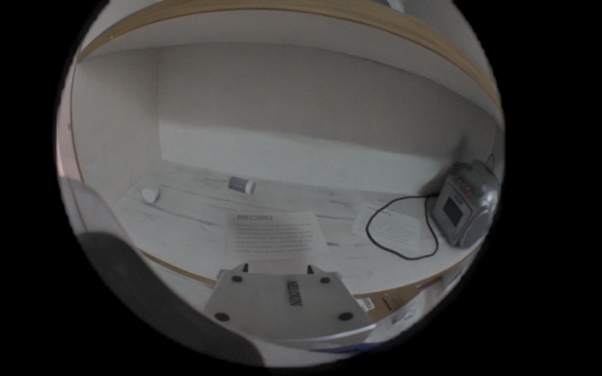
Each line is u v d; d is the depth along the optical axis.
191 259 0.235
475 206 0.203
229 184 0.393
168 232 0.270
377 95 0.369
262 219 0.338
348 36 0.153
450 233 0.252
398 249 0.275
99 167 0.241
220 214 0.336
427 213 0.362
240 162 0.454
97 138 0.232
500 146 0.270
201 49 0.367
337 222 0.346
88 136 0.205
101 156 0.247
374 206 0.392
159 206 0.319
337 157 0.426
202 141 0.444
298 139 0.420
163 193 0.356
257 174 0.461
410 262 0.241
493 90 0.082
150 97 0.385
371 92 0.368
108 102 0.249
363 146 0.411
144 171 0.398
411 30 0.092
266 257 0.263
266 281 0.099
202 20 0.129
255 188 0.422
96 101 0.213
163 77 0.395
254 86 0.388
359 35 0.136
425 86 0.344
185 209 0.330
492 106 0.119
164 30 0.150
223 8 0.101
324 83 0.373
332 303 0.071
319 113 0.396
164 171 0.426
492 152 0.348
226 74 0.384
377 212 0.365
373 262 0.255
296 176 0.453
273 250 0.277
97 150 0.234
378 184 0.441
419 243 0.279
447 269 0.192
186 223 0.299
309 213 0.364
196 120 0.427
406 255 0.258
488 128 0.333
